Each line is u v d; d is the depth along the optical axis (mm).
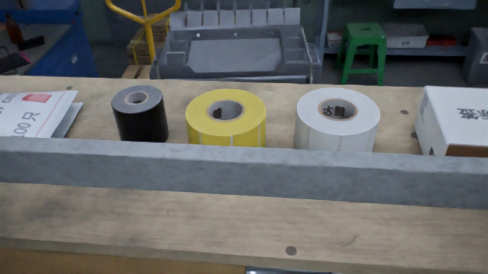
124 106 484
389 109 563
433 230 405
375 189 329
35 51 2417
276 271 660
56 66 2582
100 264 650
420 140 502
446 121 442
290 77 1746
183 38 2014
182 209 436
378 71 3310
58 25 2698
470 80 3402
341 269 388
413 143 507
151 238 408
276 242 400
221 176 339
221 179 341
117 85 634
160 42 3518
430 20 3703
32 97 547
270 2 3689
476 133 425
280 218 422
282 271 659
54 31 2627
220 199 445
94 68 3103
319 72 1800
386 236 401
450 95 480
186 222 422
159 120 498
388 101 578
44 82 648
